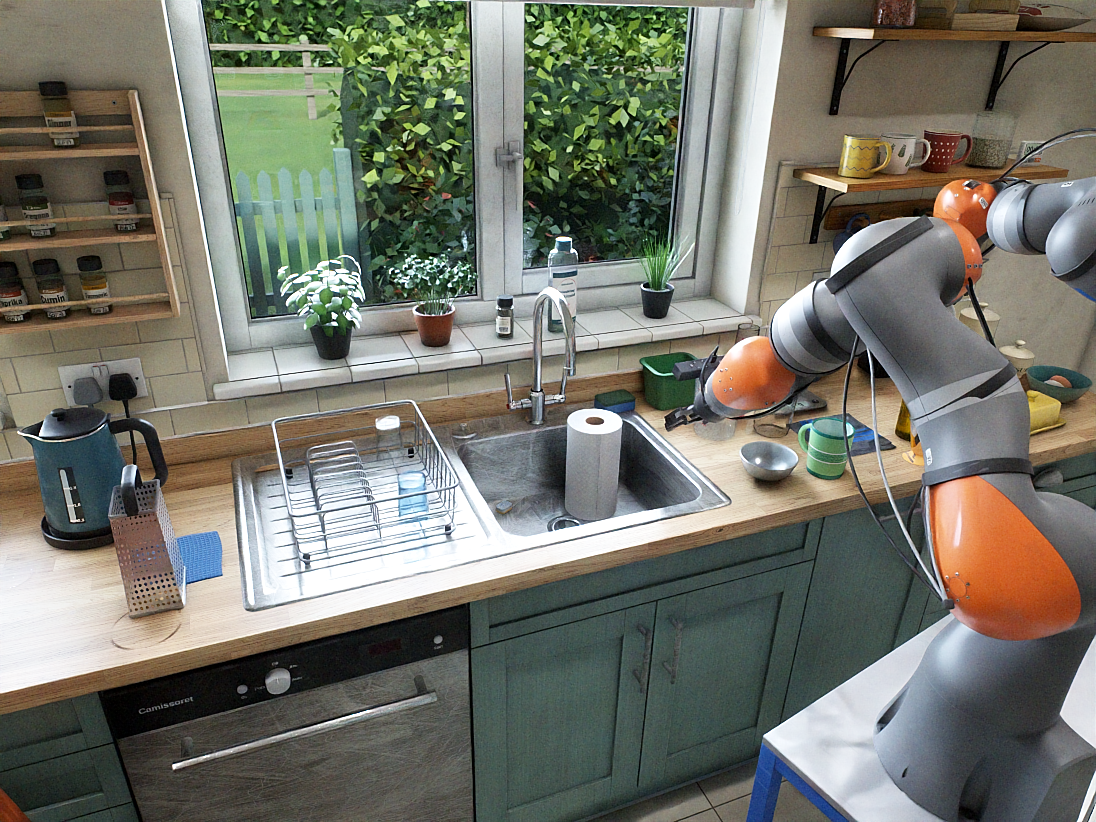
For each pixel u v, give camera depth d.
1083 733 1.210
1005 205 1.548
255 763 1.405
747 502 1.626
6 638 1.236
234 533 1.493
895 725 1.144
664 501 1.812
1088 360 2.753
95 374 1.565
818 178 1.903
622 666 1.679
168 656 1.215
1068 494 2.042
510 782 1.718
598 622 1.594
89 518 1.427
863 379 2.190
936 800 1.075
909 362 1.032
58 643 1.229
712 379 1.508
